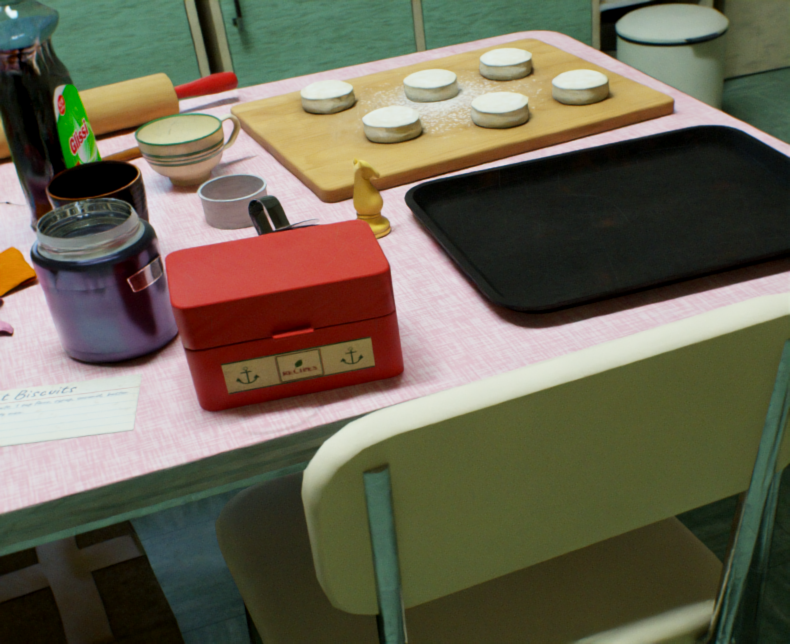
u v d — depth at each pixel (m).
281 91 1.404
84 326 0.865
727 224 0.986
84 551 1.398
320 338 0.801
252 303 0.772
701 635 0.980
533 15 2.737
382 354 0.820
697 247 0.956
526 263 0.961
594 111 1.201
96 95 1.301
